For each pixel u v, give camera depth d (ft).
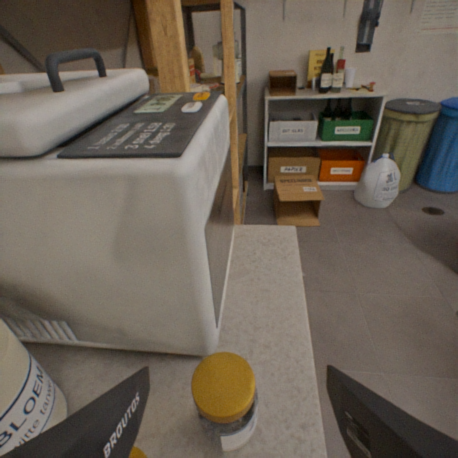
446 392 3.776
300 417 1.009
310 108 8.269
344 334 4.550
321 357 4.261
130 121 0.955
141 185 0.714
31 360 0.916
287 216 7.355
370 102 7.641
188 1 3.536
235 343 1.259
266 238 1.857
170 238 0.806
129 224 0.793
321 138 7.750
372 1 6.747
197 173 0.749
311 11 7.006
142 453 0.721
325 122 7.417
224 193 1.246
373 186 6.963
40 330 1.180
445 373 3.975
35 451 0.216
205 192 0.859
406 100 7.336
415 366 4.075
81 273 0.938
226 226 1.351
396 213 7.233
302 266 5.860
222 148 1.192
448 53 7.194
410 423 0.242
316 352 4.329
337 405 0.328
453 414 3.566
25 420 0.846
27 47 2.086
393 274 5.542
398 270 5.621
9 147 0.693
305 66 7.707
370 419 0.263
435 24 6.887
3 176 0.747
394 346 4.338
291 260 1.675
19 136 0.673
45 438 0.231
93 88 0.936
